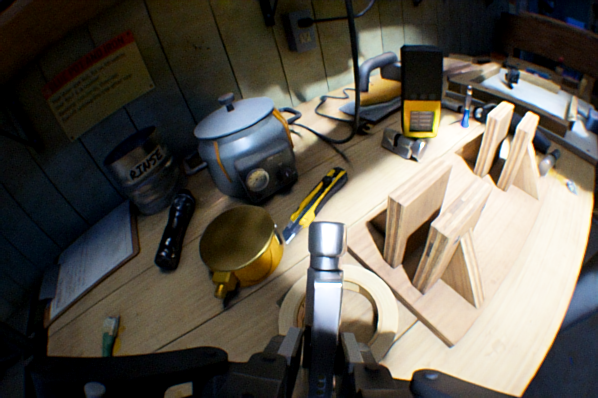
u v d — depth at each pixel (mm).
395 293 214
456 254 170
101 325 244
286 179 345
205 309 251
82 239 403
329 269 99
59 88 282
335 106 577
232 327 231
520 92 469
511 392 118
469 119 432
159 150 373
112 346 219
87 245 381
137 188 361
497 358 147
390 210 178
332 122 514
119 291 288
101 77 336
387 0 607
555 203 238
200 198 411
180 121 503
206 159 338
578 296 293
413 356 176
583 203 217
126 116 418
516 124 344
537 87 490
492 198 257
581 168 262
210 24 417
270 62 550
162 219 392
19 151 267
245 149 322
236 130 307
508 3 1035
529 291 178
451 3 756
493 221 234
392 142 386
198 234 345
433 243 151
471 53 1046
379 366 62
